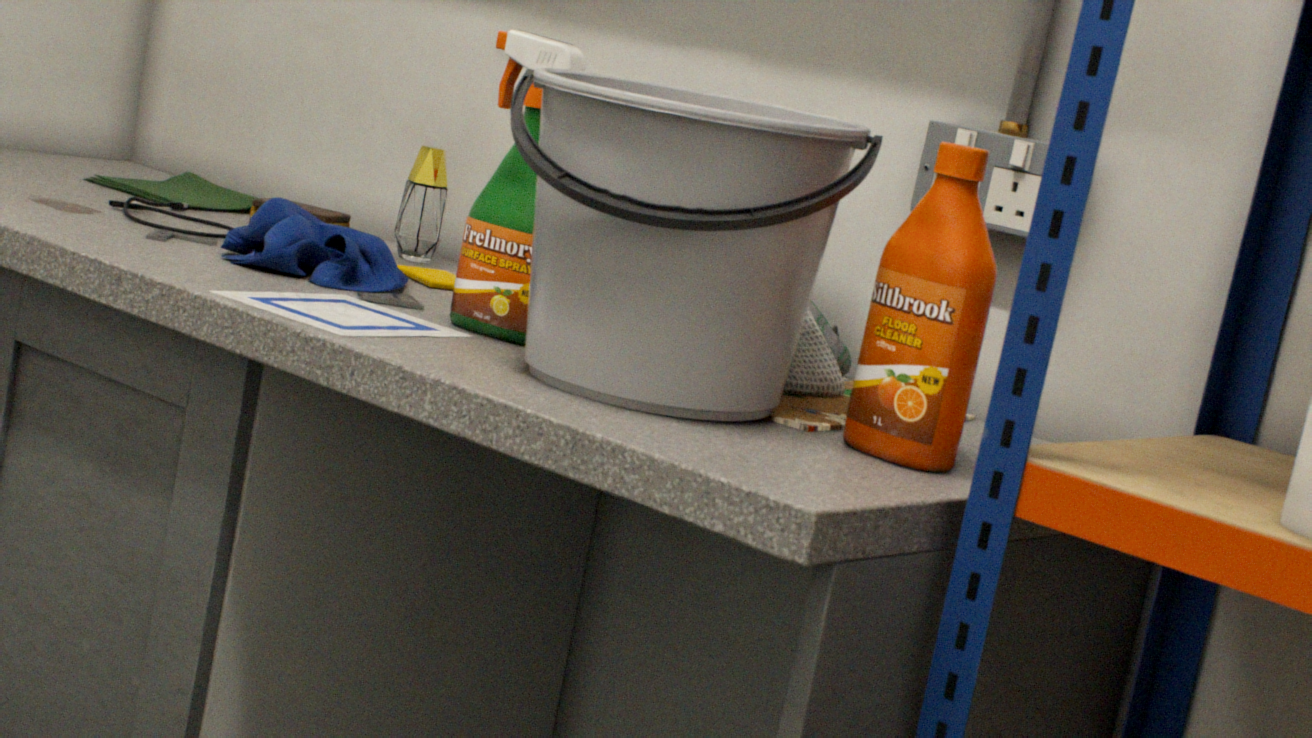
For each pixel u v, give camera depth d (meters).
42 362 2.015
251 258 2.025
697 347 1.632
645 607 2.215
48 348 1.996
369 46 2.469
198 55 2.660
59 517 2.000
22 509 2.036
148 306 1.841
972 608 1.511
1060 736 1.795
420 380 1.635
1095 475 1.475
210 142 2.648
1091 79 1.451
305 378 1.717
